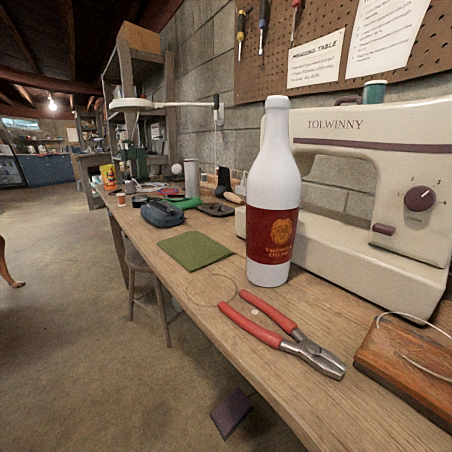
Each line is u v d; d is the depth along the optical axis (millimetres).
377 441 150
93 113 4211
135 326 1125
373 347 197
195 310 289
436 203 230
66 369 864
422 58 445
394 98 515
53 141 5485
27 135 5109
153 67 1447
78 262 1722
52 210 3153
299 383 190
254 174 284
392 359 184
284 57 703
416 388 161
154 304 1306
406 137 238
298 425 162
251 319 275
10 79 2662
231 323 268
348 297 308
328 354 206
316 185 782
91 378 831
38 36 2236
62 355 923
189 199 755
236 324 266
